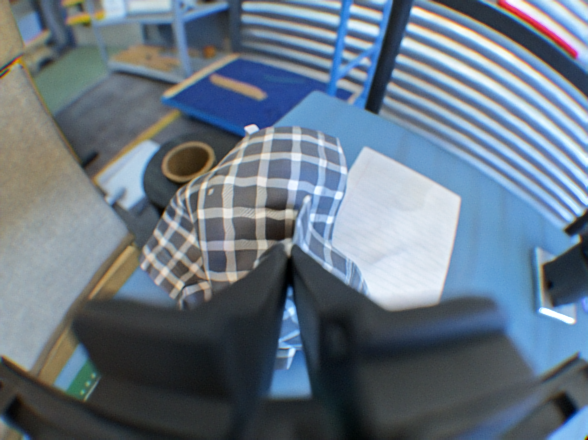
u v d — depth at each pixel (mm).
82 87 1571
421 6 754
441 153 289
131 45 1967
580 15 319
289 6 1056
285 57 1312
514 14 152
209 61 1450
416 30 856
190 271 189
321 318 53
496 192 262
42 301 141
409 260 206
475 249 215
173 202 179
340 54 599
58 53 2363
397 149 283
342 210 230
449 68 887
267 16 1143
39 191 118
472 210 242
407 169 266
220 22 1389
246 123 982
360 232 219
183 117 1285
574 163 727
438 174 267
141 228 906
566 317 159
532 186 984
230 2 1134
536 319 172
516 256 213
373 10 886
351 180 250
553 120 705
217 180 138
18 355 117
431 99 1054
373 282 195
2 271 100
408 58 973
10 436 90
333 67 635
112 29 1885
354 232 218
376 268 201
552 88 623
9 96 72
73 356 139
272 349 72
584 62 430
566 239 230
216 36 1499
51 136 112
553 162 816
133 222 918
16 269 112
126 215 933
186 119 1263
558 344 153
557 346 152
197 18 1429
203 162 463
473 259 209
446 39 810
